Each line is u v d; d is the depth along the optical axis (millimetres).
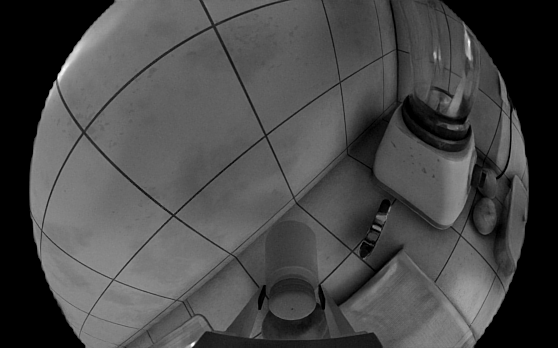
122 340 267
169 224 230
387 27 266
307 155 331
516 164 165
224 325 294
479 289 175
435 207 239
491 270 176
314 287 169
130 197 177
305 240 208
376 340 56
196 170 218
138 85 128
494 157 247
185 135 187
